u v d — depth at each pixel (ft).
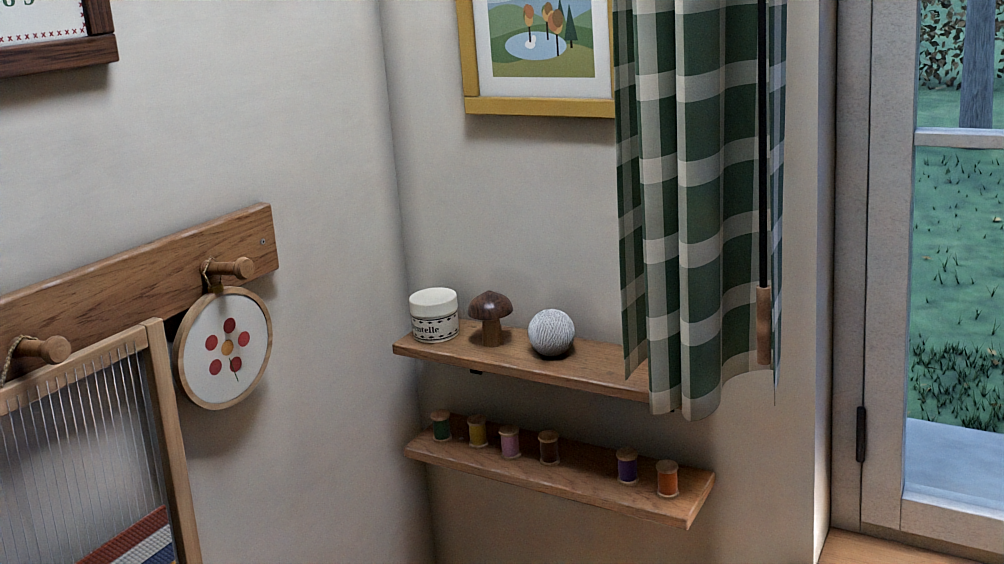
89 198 3.107
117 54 3.091
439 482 4.991
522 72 4.059
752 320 3.617
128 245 3.254
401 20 4.381
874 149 3.764
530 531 4.751
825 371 3.978
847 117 3.815
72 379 2.953
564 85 3.971
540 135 4.152
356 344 4.421
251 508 3.861
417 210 4.612
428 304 4.304
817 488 3.964
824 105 3.626
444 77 4.337
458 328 4.436
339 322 4.300
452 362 4.215
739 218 3.477
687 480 4.061
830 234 3.901
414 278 4.729
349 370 4.385
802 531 3.977
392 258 4.639
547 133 4.132
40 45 2.848
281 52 3.868
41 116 2.939
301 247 4.043
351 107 4.291
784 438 3.914
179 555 3.430
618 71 3.439
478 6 4.088
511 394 4.595
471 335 4.410
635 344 3.741
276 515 3.997
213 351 3.483
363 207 4.411
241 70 3.677
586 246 4.172
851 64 3.757
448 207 4.510
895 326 3.894
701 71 3.037
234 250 3.612
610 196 4.050
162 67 3.340
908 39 3.601
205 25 3.503
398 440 4.772
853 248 3.932
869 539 4.175
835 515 4.270
